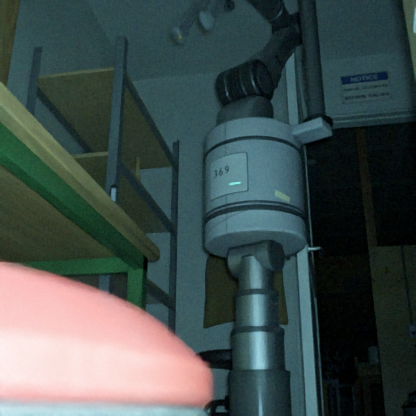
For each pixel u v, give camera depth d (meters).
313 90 1.579
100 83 2.251
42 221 1.407
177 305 3.031
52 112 2.384
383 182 8.273
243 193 1.454
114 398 0.105
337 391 7.364
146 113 2.449
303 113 3.291
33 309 0.099
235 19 3.064
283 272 2.986
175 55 3.367
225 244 1.527
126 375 0.107
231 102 1.670
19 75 2.157
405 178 8.141
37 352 0.091
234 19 3.064
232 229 1.431
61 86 2.270
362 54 3.361
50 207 1.313
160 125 3.466
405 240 11.004
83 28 2.848
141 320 0.134
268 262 1.466
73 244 1.593
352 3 2.946
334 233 10.562
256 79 1.626
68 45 2.645
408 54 3.316
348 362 10.829
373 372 6.247
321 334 15.428
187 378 0.131
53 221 1.407
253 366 1.365
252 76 1.617
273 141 1.513
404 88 3.241
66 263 1.741
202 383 0.144
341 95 3.299
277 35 1.984
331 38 3.219
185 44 3.268
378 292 4.976
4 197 1.254
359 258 10.344
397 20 3.073
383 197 8.836
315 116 1.527
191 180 3.288
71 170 1.130
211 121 3.407
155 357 0.117
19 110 0.937
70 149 2.586
